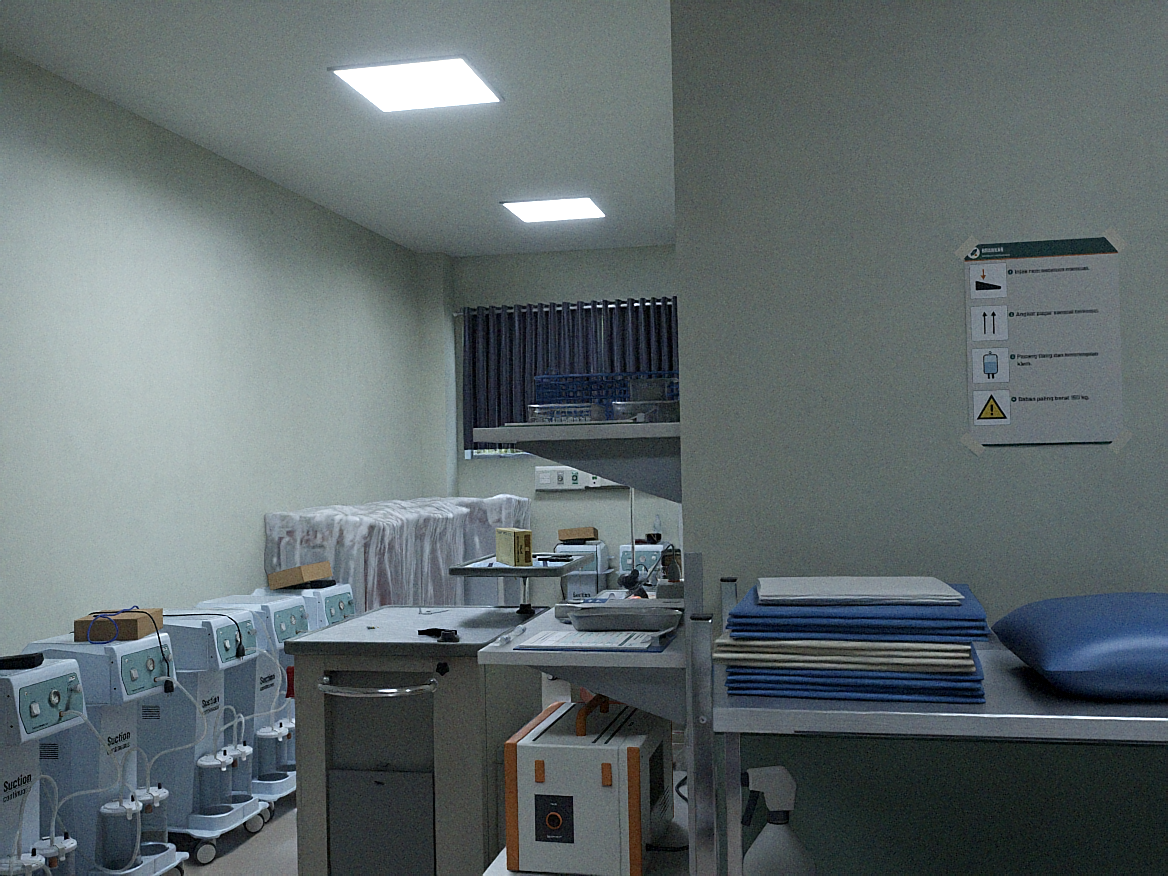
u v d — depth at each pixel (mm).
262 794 5254
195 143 5777
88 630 4223
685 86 1750
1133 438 1612
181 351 5601
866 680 1306
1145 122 1614
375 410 8022
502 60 4674
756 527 1720
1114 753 1613
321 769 3467
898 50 1685
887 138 1687
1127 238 1617
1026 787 1636
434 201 7180
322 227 7237
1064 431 1630
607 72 4848
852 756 1687
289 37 4372
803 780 1701
